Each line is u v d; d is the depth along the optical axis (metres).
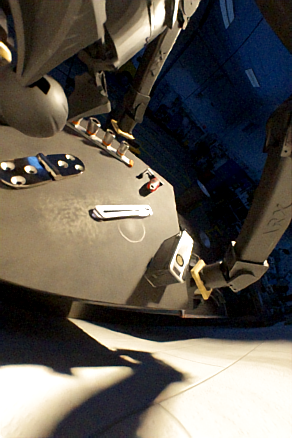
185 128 10.427
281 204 0.141
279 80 4.993
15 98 0.077
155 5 0.087
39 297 0.717
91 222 0.192
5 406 0.075
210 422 0.078
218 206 4.479
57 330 0.361
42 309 0.695
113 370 0.168
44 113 0.096
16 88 0.073
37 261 0.123
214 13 5.014
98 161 0.278
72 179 0.207
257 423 0.082
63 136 0.241
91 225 0.190
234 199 6.490
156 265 0.203
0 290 0.593
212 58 6.569
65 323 0.528
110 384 0.124
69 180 0.202
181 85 8.175
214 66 6.926
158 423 0.074
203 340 0.491
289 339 0.318
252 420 0.083
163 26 0.106
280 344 0.280
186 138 11.228
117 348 0.300
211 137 10.693
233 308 1.932
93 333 0.442
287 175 0.122
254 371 0.153
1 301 0.558
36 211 0.146
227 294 1.858
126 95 0.356
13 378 0.094
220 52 6.224
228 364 0.199
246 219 0.207
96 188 0.234
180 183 4.118
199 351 0.317
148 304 0.186
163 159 4.244
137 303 0.175
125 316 1.017
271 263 1.446
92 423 0.070
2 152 0.143
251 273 0.208
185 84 8.092
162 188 0.441
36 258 0.124
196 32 5.277
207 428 0.074
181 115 9.682
